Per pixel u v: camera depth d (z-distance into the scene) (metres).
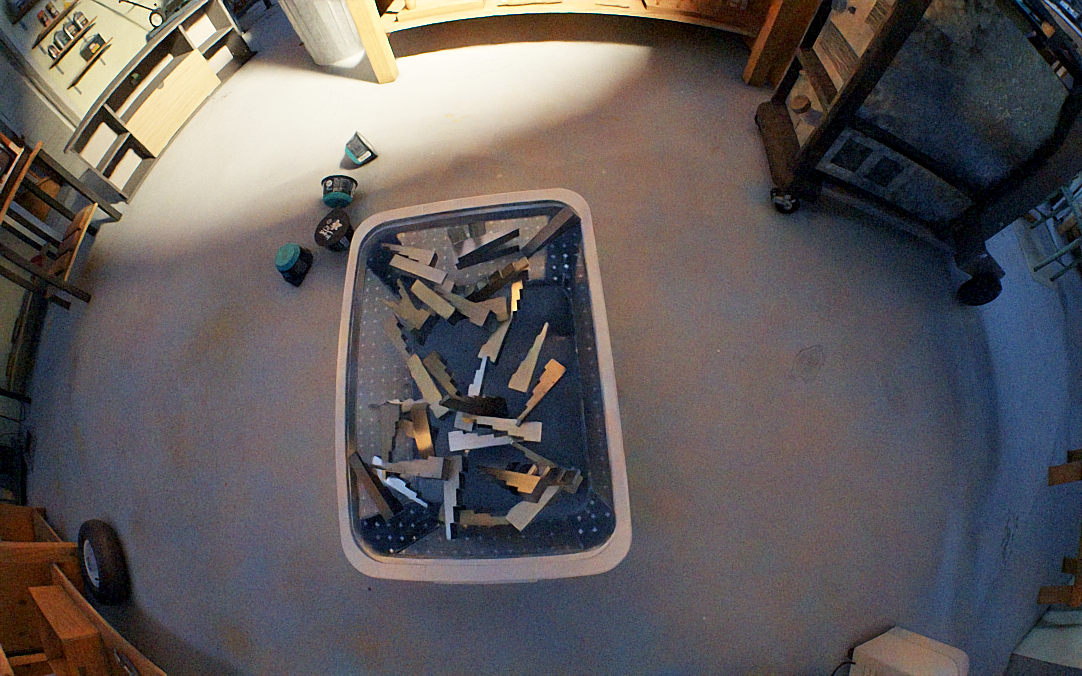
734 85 1.033
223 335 0.773
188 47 0.867
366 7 0.720
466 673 0.579
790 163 0.735
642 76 1.023
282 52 1.219
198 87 1.059
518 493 0.420
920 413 0.718
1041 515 0.569
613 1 0.886
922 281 0.830
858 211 0.890
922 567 0.599
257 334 0.777
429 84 1.018
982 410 0.712
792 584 0.623
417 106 0.984
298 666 0.552
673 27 1.150
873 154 0.591
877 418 0.719
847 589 0.607
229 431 0.707
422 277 0.526
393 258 0.534
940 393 0.732
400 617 0.611
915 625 0.549
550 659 0.593
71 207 1.119
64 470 0.609
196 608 0.560
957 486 0.654
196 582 0.585
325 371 0.752
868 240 0.861
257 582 0.608
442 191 0.879
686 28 1.153
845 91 0.480
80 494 0.596
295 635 0.577
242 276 0.825
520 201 0.550
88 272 0.884
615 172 0.893
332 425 0.719
